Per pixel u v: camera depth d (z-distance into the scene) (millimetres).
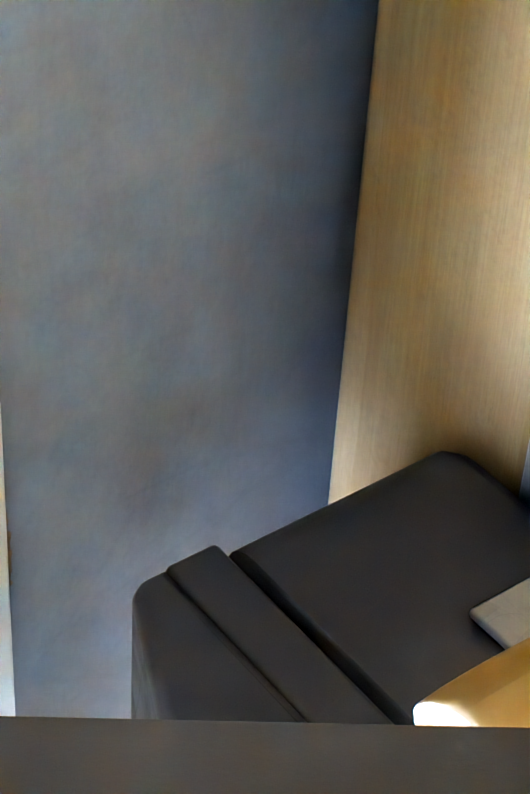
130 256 561
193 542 655
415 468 563
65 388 577
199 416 619
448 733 145
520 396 545
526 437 550
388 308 586
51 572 623
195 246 573
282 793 138
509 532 541
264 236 587
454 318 559
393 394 601
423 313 571
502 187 519
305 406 646
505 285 533
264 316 608
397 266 574
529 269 522
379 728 146
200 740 146
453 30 513
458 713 271
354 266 594
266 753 143
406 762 141
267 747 144
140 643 522
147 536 640
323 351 635
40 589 625
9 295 543
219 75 539
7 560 583
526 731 145
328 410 655
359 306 599
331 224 601
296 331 621
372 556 536
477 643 511
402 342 586
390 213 567
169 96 533
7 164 515
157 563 651
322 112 570
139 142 537
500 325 541
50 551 617
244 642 514
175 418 613
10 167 516
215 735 146
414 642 512
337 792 138
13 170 518
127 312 573
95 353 576
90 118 522
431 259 558
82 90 515
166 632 518
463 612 519
